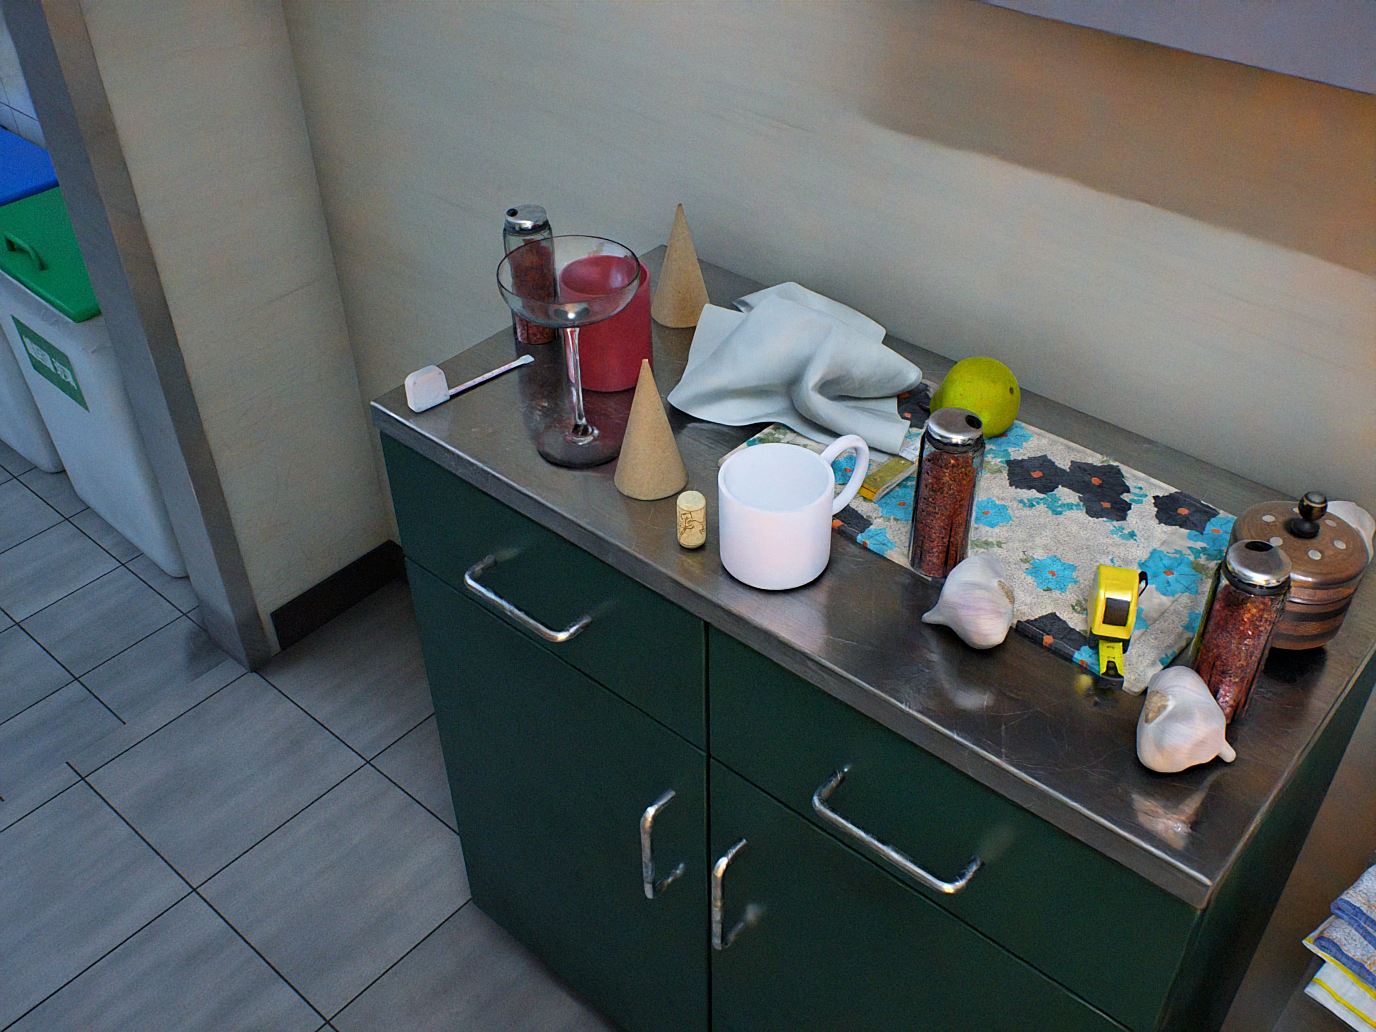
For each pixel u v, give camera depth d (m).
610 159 1.422
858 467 1.045
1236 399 1.063
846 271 1.275
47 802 1.926
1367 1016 0.824
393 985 1.686
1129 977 0.875
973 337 1.211
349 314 1.971
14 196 2.248
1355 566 0.873
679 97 1.311
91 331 1.962
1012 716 0.883
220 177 1.729
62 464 2.554
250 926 1.758
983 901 0.942
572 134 1.443
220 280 1.794
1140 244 1.053
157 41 1.589
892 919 1.034
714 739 1.081
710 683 1.044
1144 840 0.802
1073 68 1.019
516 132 1.506
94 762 1.985
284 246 1.850
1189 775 0.841
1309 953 1.302
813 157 1.234
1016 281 1.150
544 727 1.283
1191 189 1.003
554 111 1.445
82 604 2.263
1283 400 1.036
